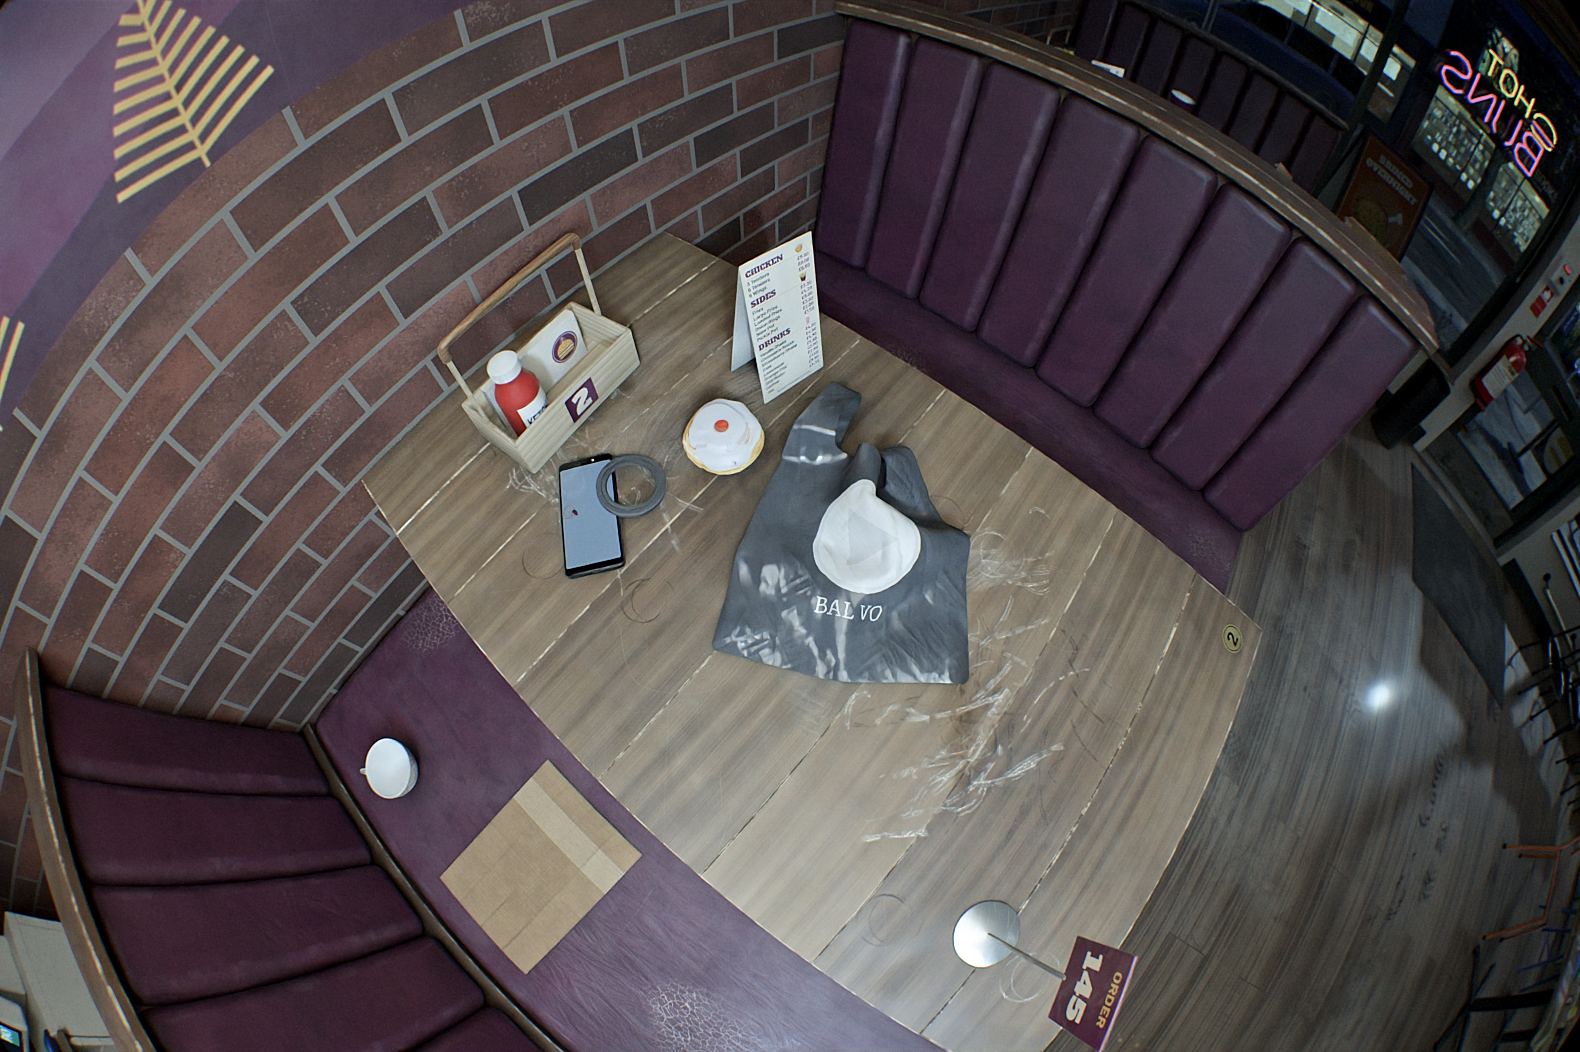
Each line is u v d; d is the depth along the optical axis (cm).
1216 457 94.6
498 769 81.1
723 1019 64.6
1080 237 88.9
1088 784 54.1
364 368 63.1
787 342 71.4
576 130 66.8
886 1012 44.0
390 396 69.5
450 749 82.0
